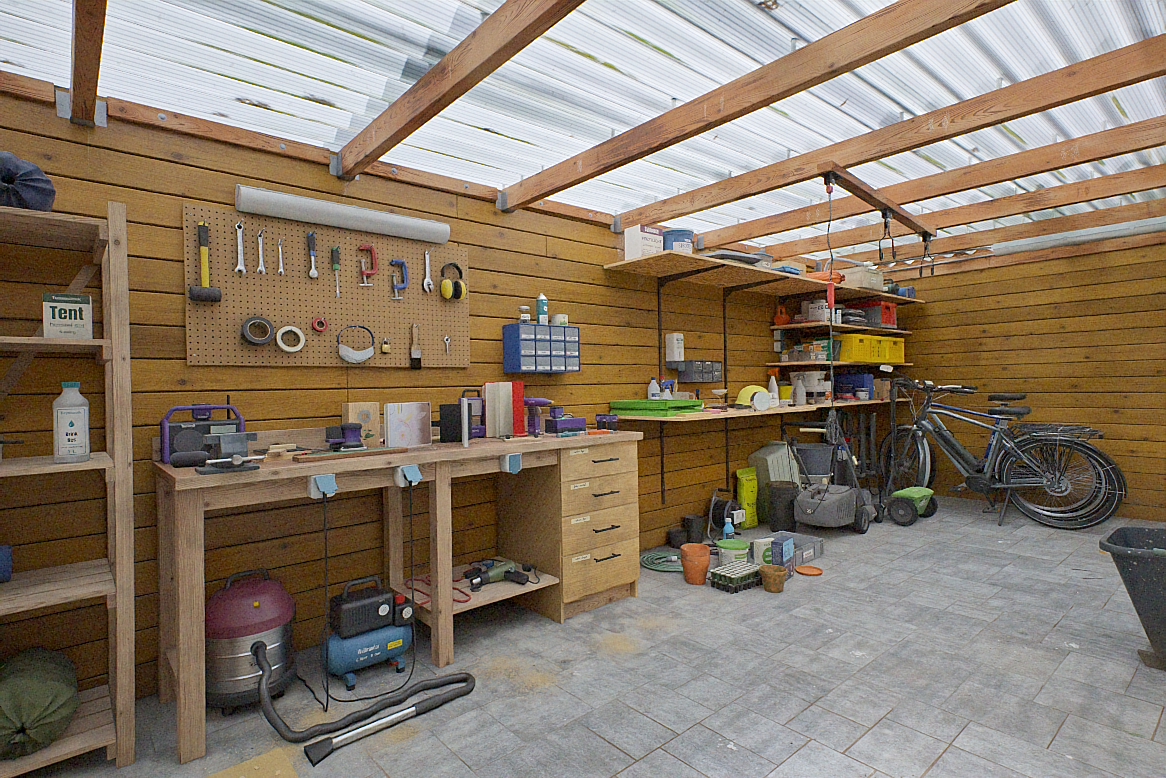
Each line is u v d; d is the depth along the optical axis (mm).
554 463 2871
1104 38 2100
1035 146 3006
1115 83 2109
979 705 2134
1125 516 4922
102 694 2138
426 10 1787
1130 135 2753
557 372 3533
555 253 3615
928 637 2688
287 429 2619
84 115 2117
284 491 2083
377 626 2397
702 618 2928
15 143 2076
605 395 3881
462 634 2794
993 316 5564
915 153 3035
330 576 2734
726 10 1854
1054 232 4408
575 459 2928
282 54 2014
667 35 1959
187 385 2381
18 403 2071
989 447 5292
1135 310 4854
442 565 2470
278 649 2222
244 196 2440
